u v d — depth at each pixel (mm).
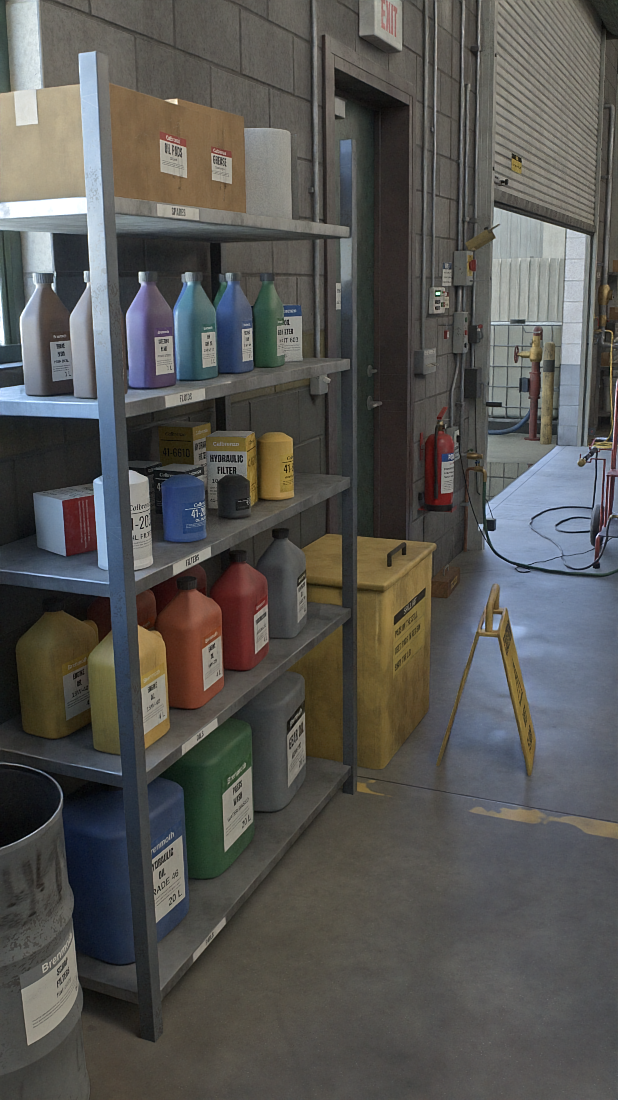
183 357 2231
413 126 4566
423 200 4798
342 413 2920
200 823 2526
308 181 3604
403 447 4894
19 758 2127
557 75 7377
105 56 1684
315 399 3837
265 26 3193
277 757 2861
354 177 2763
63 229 2170
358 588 3231
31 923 1754
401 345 4779
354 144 2742
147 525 2007
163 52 2673
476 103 5447
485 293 5778
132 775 1990
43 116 1817
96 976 2209
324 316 3845
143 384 2067
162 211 1906
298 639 2792
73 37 2319
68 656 2173
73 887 2237
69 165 1821
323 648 3341
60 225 2038
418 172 4738
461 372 5638
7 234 2320
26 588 2351
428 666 3773
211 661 2366
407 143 4545
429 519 5400
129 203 1805
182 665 2302
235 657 2552
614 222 11051
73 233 2327
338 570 3354
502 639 3242
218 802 2538
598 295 10304
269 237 2692
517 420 10926
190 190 2079
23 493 2311
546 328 11514
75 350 1891
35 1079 1813
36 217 1806
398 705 3463
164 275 2788
